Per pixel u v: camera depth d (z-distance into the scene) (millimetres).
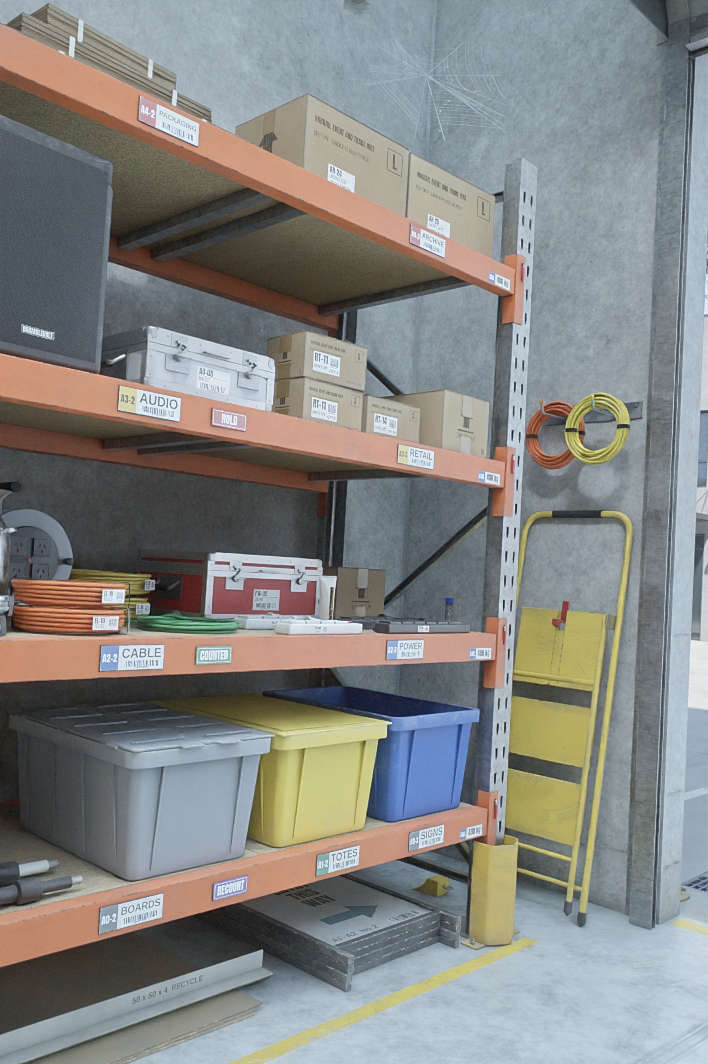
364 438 2439
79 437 2713
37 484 2759
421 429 2764
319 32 3562
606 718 3097
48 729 2222
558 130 3561
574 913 3122
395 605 3908
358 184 2538
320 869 2335
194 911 2063
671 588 3113
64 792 2203
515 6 3749
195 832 2123
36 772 2299
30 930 1787
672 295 3115
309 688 3126
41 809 2282
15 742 2718
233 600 2650
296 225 2609
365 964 2576
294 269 2993
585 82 3492
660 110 3264
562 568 3408
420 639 2607
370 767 2530
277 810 2313
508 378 2916
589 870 3018
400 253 2787
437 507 3840
